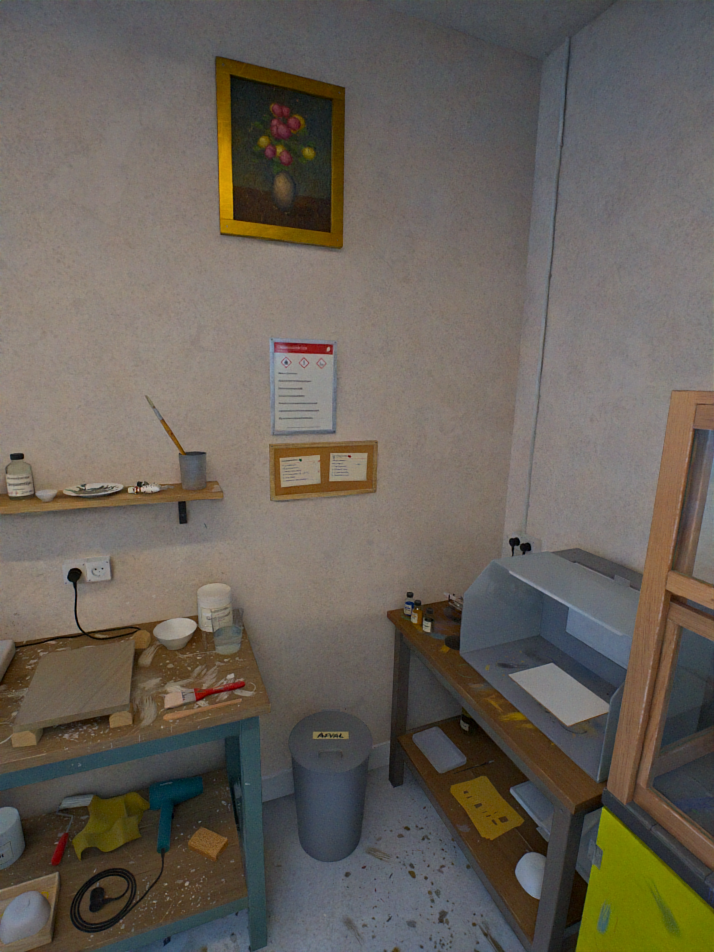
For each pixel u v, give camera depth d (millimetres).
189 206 1401
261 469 1644
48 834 1496
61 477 1421
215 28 1331
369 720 2043
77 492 1375
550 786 1084
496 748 1878
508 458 2033
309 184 1501
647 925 860
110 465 1465
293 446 1655
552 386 1791
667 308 1361
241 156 1413
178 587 1620
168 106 1329
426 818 1850
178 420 1512
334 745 1659
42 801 1593
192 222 1413
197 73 1338
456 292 1783
